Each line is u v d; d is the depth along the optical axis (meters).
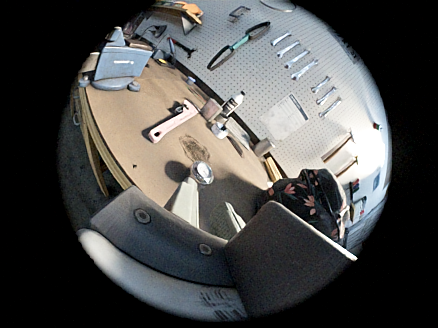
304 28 0.247
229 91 0.601
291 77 0.444
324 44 0.255
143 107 0.236
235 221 0.081
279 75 0.480
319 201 0.212
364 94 0.269
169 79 0.431
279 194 0.286
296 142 0.625
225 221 0.089
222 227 0.084
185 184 0.081
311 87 0.448
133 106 0.211
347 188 0.618
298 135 0.602
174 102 0.354
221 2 0.254
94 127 0.133
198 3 0.265
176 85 0.444
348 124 0.436
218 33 0.422
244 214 0.287
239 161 0.445
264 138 0.617
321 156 0.604
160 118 0.265
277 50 0.409
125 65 0.159
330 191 0.198
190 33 0.440
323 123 0.518
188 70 0.608
